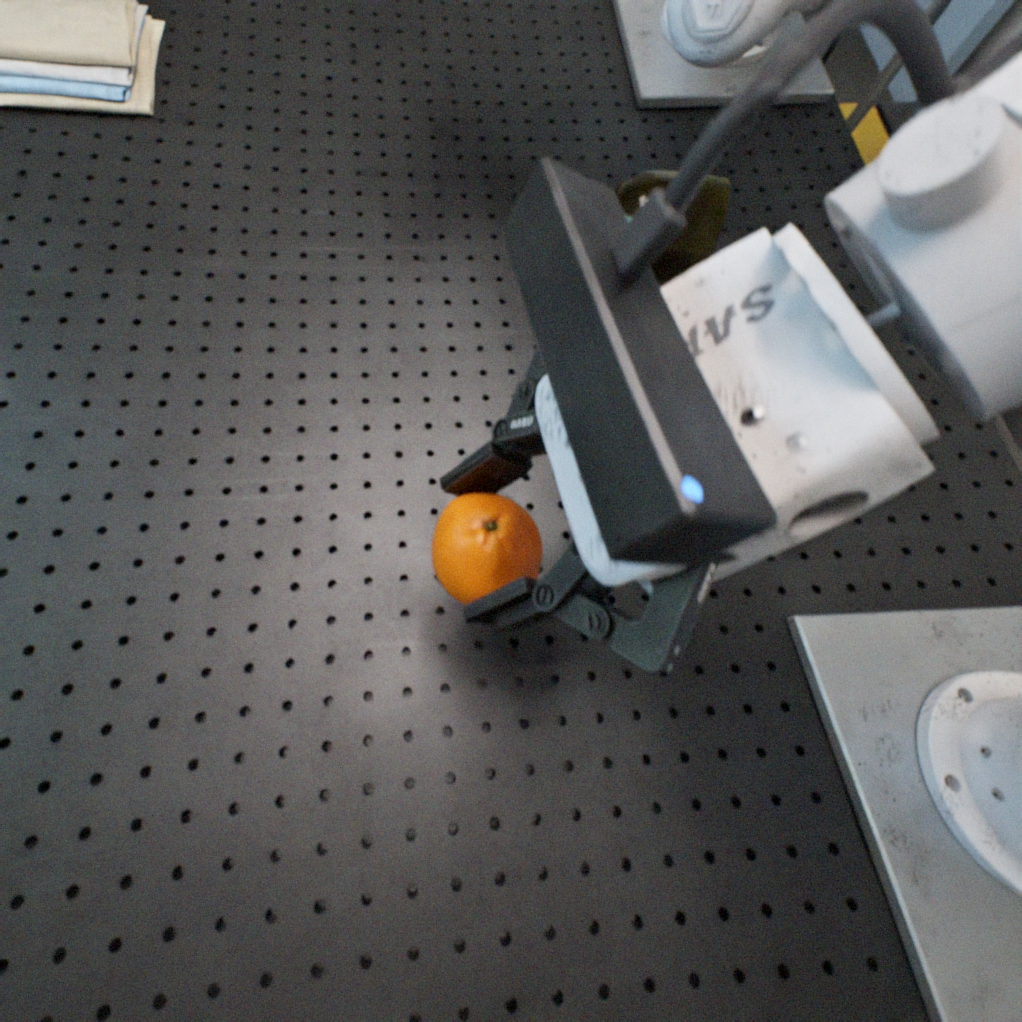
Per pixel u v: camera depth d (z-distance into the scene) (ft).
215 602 1.183
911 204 0.402
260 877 1.011
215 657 1.141
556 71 1.974
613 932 1.024
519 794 1.090
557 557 1.285
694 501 0.355
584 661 1.197
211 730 1.091
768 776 1.145
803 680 1.225
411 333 1.506
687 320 0.592
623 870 1.060
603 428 0.425
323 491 1.301
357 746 1.098
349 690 1.135
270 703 1.115
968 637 1.254
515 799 1.086
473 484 0.879
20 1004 0.934
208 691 1.116
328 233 1.615
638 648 0.610
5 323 1.404
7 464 1.267
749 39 1.147
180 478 1.285
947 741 1.134
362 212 1.658
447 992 0.974
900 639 1.239
